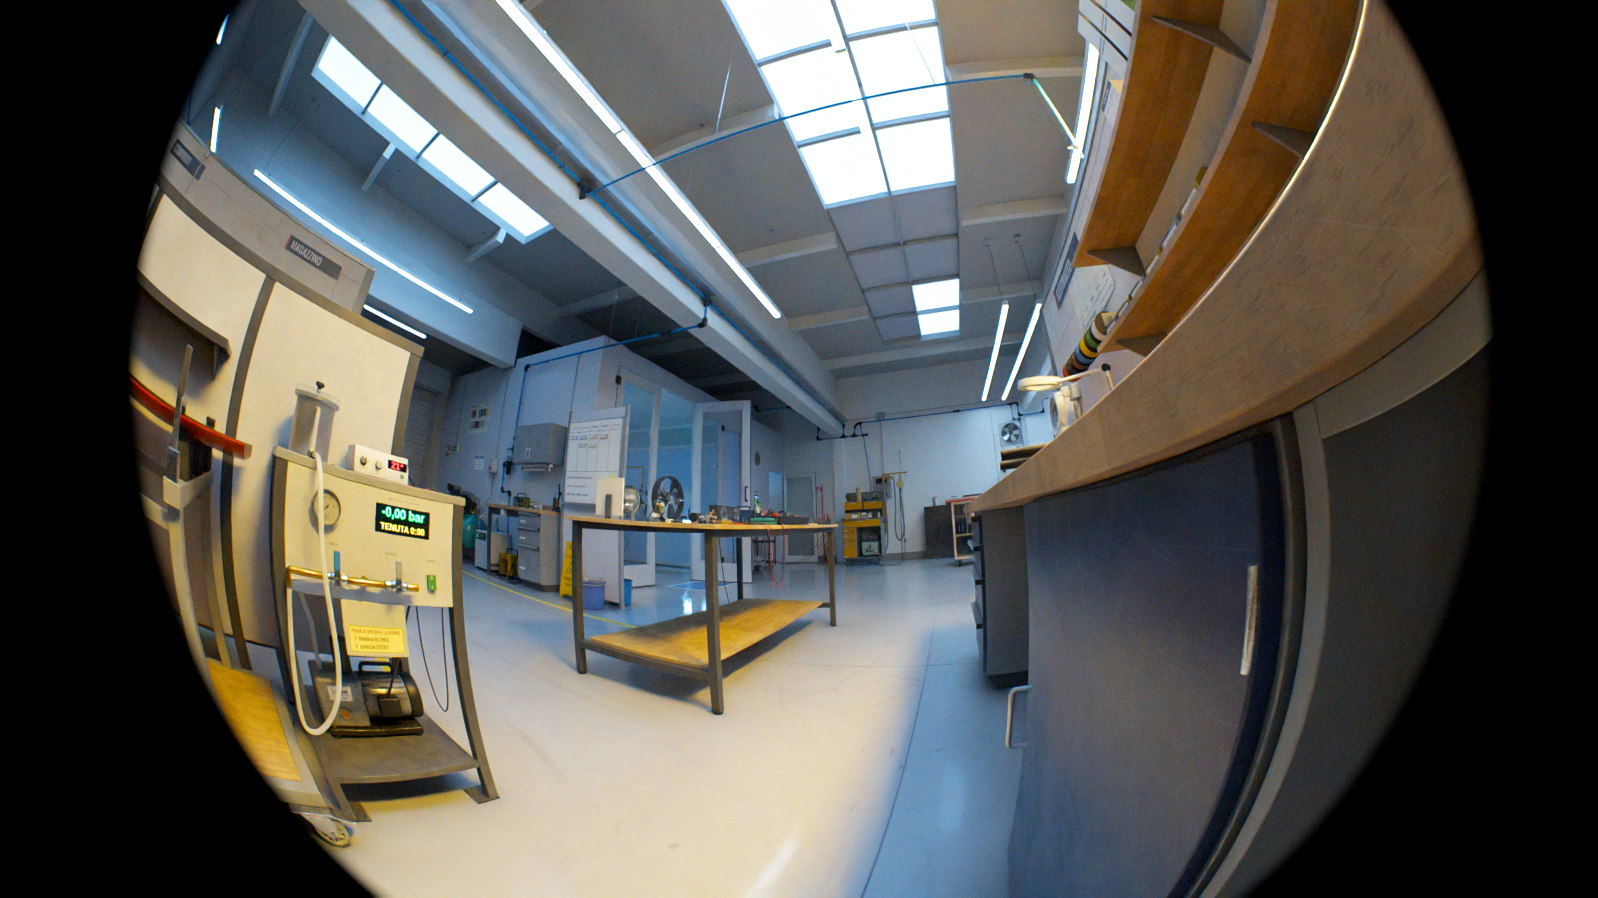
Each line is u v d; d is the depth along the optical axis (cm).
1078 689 29.2
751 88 329.8
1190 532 15.0
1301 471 8.9
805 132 398.4
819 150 422.8
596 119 308.0
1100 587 27.9
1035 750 40.8
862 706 147.5
